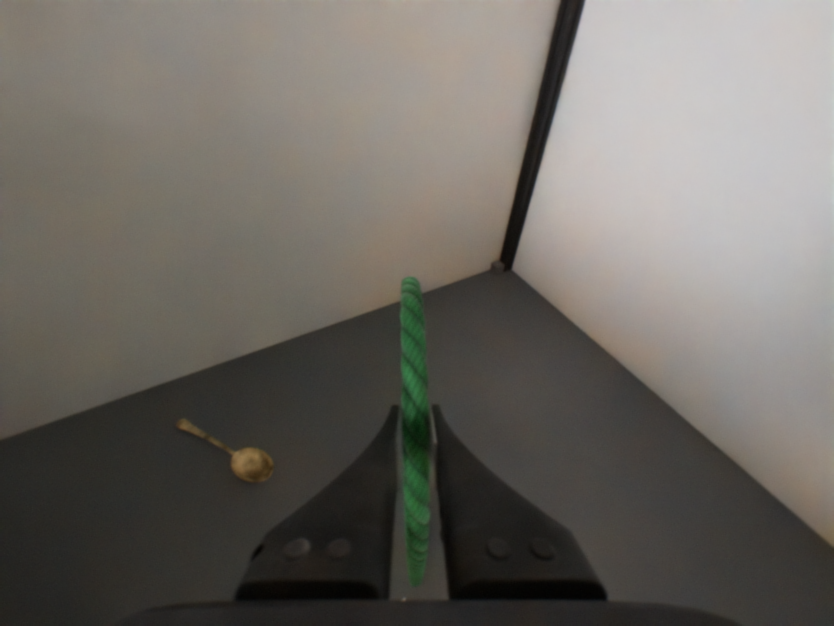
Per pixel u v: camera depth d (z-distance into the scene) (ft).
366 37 1.541
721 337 1.733
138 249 1.685
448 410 2.119
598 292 2.337
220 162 1.601
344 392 2.221
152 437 2.015
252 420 2.086
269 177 1.744
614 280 2.192
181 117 1.429
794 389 1.532
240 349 2.407
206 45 1.321
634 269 2.042
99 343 1.909
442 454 0.329
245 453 1.907
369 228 2.233
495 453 1.924
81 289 1.686
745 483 1.795
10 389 1.850
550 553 0.207
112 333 1.905
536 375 2.299
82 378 2.001
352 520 0.239
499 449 1.940
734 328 1.667
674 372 2.025
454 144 2.111
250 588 0.197
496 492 0.267
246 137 1.583
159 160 1.490
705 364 1.848
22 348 1.741
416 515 0.446
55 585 1.522
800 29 1.188
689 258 1.748
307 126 1.669
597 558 1.570
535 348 2.467
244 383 2.280
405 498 0.447
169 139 1.458
